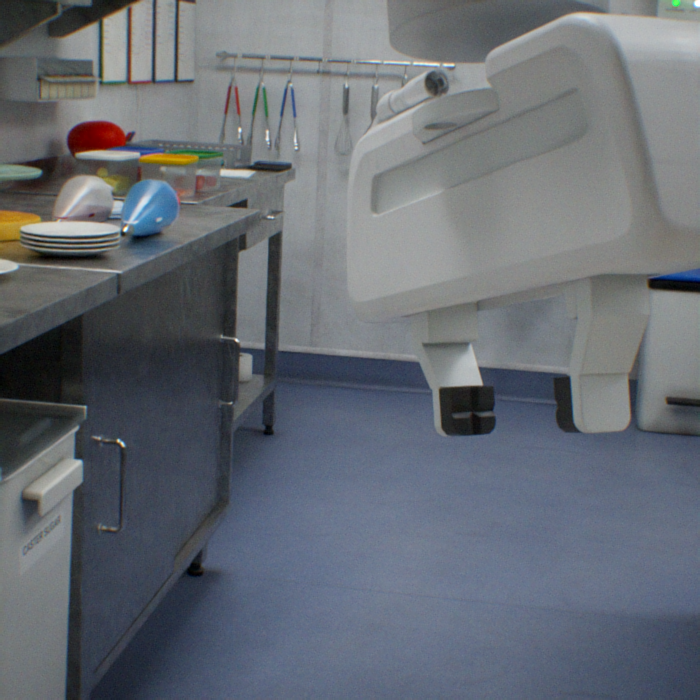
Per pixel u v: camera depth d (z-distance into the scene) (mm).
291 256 5151
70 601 2185
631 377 5028
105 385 2273
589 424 405
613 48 362
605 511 3876
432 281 468
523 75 400
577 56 374
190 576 3247
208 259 2968
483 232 436
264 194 4023
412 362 5156
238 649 2860
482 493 3986
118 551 2419
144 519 2564
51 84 3325
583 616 3120
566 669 2839
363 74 4966
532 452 4439
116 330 2307
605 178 374
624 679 2805
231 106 5070
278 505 3793
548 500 3951
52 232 2313
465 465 4258
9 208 2903
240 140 5006
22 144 3466
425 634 2980
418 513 3781
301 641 2914
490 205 432
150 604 2645
